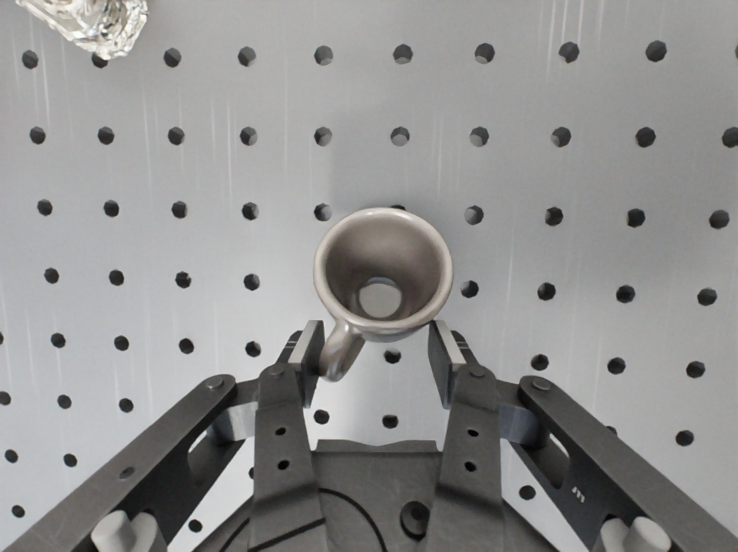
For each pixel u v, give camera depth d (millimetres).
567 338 189
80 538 51
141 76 187
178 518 71
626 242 180
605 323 186
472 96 176
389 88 178
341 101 181
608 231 180
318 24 177
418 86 177
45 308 209
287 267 195
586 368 190
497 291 188
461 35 173
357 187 186
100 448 219
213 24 180
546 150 177
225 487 216
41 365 214
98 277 204
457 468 58
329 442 72
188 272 199
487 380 91
